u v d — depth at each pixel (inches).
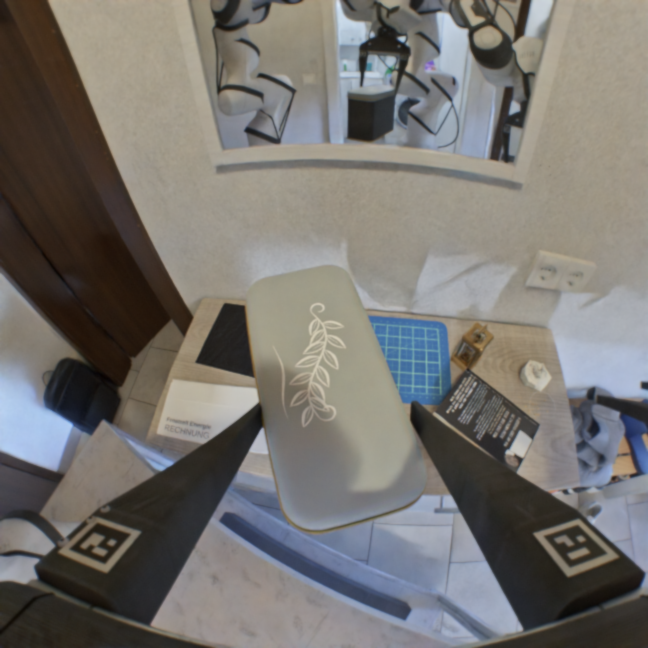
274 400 5.60
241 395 20.99
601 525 34.78
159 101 12.88
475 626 18.75
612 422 24.68
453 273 20.96
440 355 22.08
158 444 18.99
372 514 4.41
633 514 34.13
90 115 12.68
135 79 11.56
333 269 7.52
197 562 14.57
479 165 13.63
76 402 44.11
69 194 35.55
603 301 19.35
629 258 15.39
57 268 39.68
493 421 16.90
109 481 17.53
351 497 4.55
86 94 11.75
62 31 8.56
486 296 22.10
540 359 21.25
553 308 21.47
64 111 12.10
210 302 26.68
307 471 4.83
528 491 2.39
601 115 9.37
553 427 17.81
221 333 24.51
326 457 4.97
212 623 12.07
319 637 11.73
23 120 23.64
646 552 29.33
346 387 5.73
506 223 16.64
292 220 19.57
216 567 14.46
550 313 22.01
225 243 21.96
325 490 4.63
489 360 21.66
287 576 14.27
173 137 14.94
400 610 26.93
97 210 41.69
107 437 19.70
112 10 8.21
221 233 21.19
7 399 33.95
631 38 6.23
